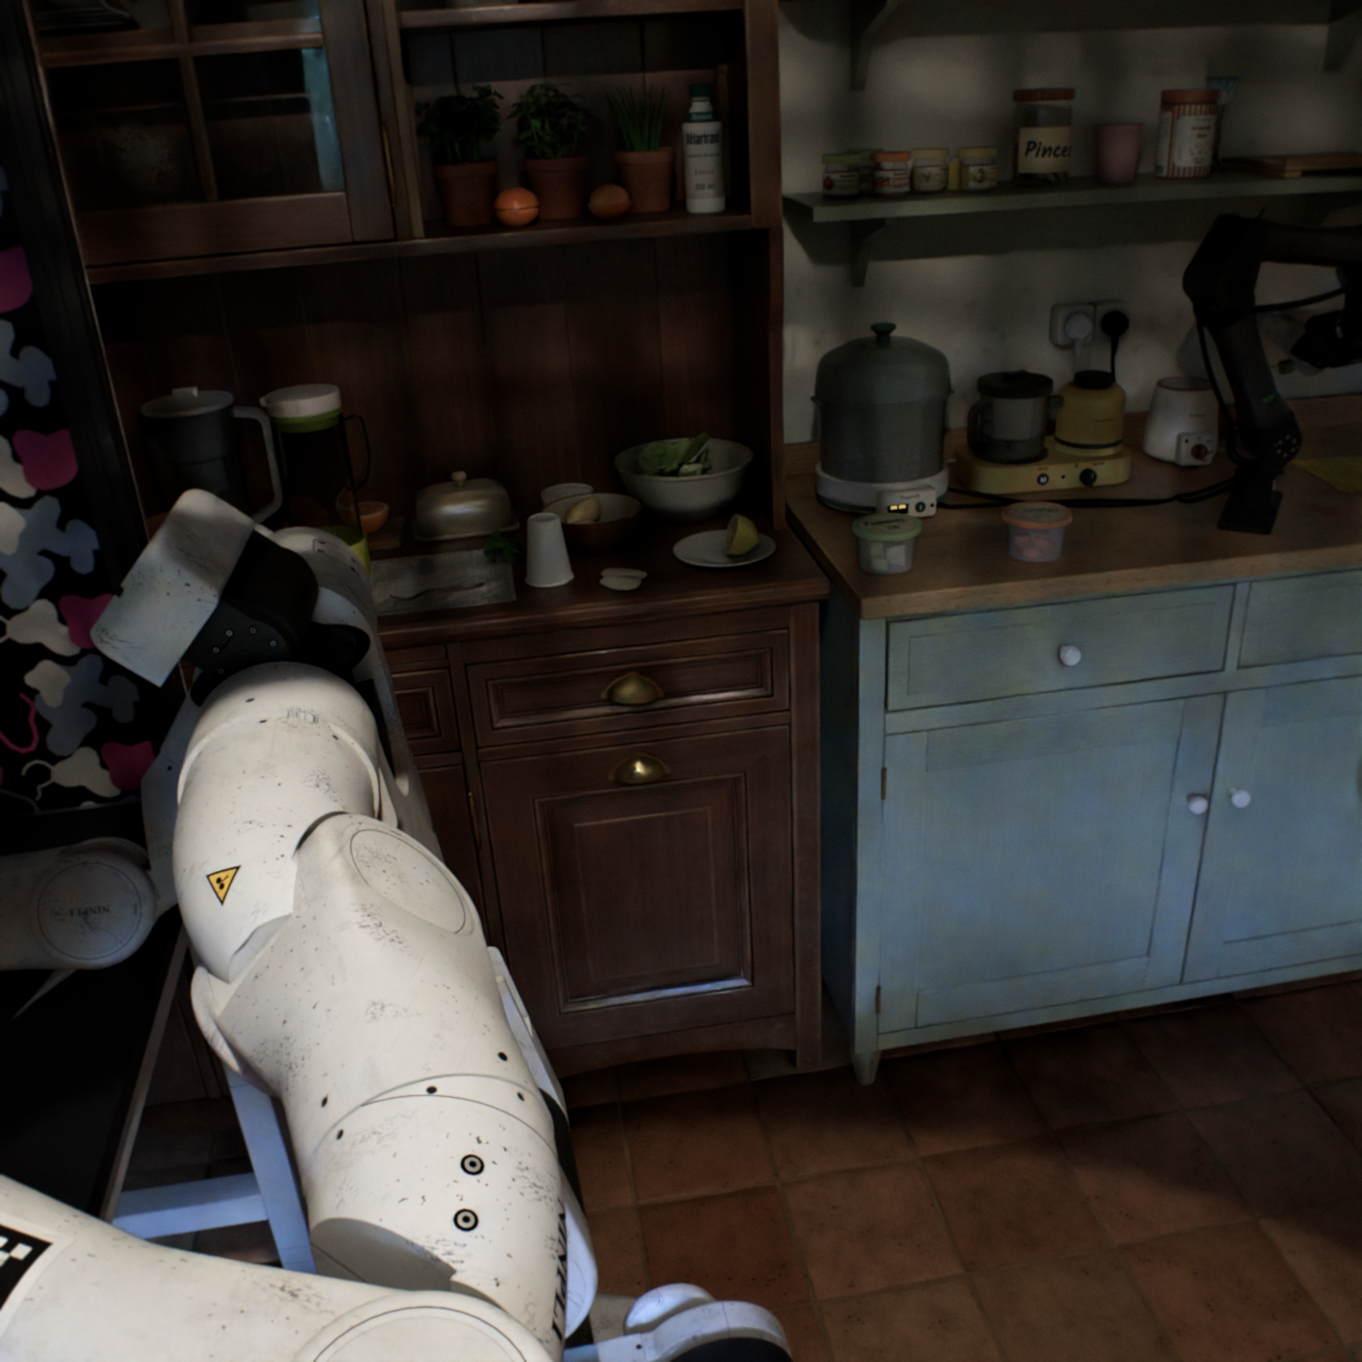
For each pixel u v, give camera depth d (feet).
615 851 6.294
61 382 4.025
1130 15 6.520
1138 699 6.098
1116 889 6.629
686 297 6.670
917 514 6.400
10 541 4.337
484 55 6.016
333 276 6.341
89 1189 3.117
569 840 6.238
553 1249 1.382
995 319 7.121
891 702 5.881
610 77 6.148
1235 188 6.248
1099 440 6.736
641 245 6.518
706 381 6.881
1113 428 6.726
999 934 6.631
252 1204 5.573
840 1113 6.823
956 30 6.423
